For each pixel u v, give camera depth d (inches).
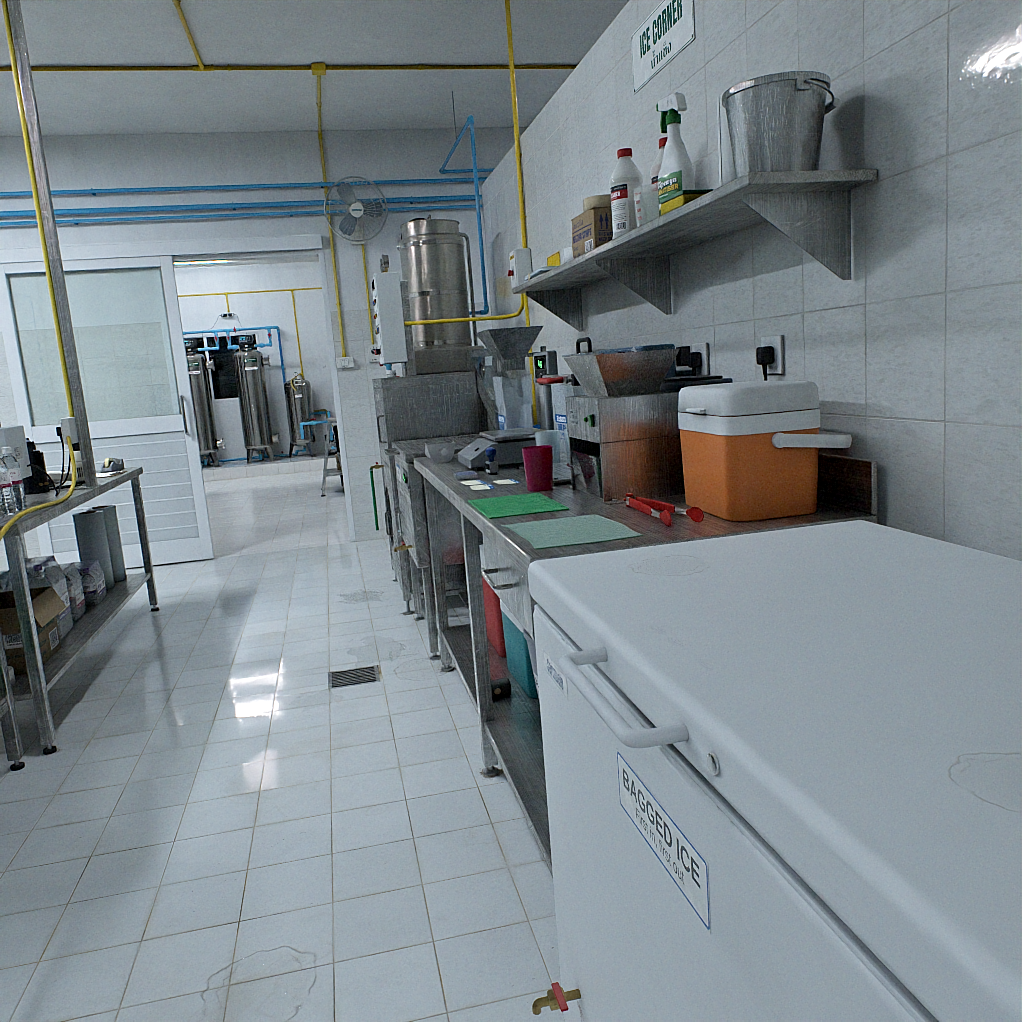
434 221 166.87
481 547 126.05
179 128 213.93
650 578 45.81
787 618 37.32
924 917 17.76
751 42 71.72
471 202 236.30
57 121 201.38
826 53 61.90
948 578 41.50
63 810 96.85
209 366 443.36
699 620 37.99
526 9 158.63
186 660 147.52
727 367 82.48
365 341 235.57
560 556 55.89
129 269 218.78
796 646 33.77
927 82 52.39
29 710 129.30
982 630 33.95
